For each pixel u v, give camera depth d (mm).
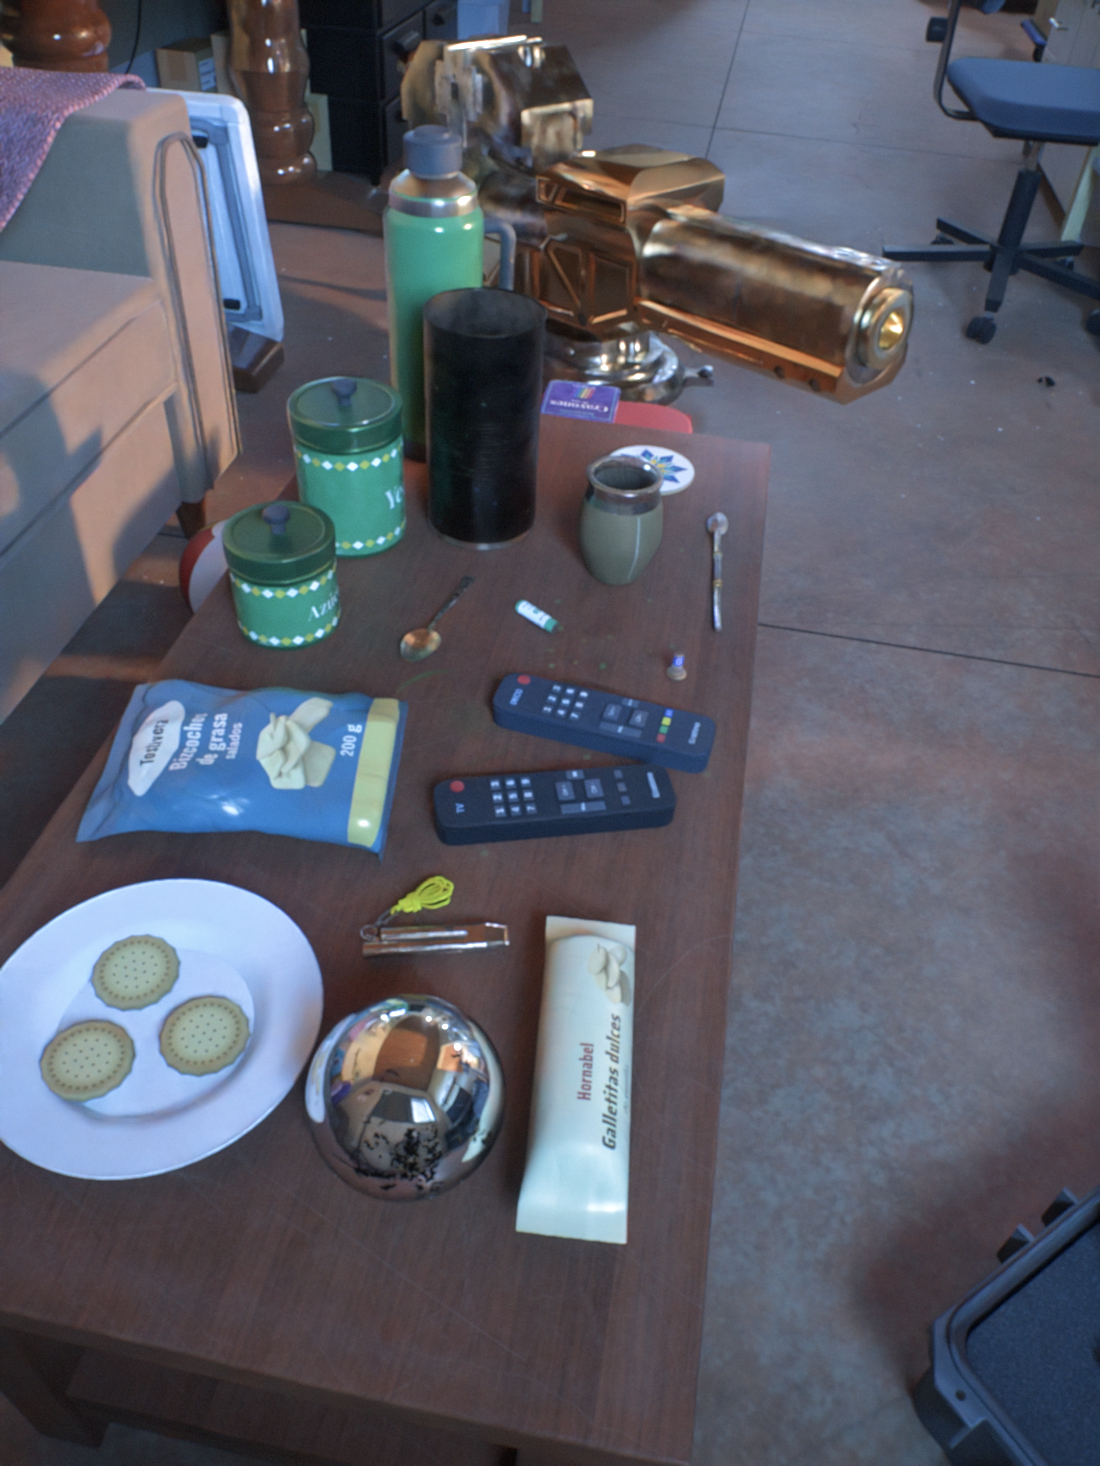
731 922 709
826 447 2052
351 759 731
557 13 4924
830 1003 1161
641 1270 547
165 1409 749
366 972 667
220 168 1983
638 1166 586
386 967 670
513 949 685
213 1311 522
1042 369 2366
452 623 921
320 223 2723
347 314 2379
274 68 2496
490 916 702
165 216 1332
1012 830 1359
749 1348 909
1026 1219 1000
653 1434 493
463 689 861
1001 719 1511
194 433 1532
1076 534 1876
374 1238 551
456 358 883
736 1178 1016
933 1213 1000
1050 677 1585
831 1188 1014
